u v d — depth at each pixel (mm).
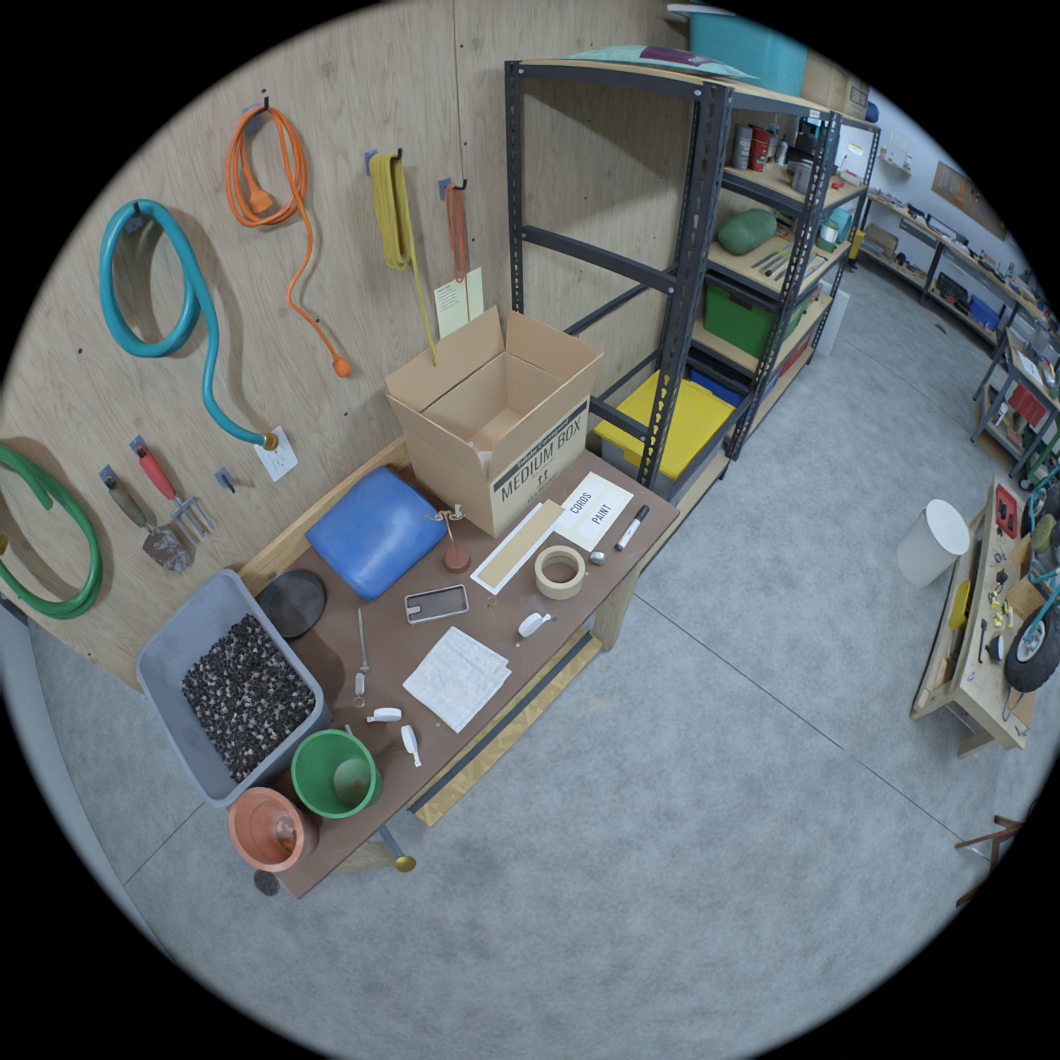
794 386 2756
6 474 417
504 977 1229
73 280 382
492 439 1301
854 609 1973
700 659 1881
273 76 406
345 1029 1020
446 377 1097
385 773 871
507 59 669
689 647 1909
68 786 1325
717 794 1596
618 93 935
